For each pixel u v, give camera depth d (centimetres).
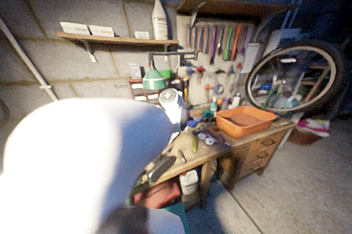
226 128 99.0
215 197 133.7
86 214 6.6
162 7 72.5
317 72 175.6
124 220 6.5
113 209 7.4
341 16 158.3
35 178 6.9
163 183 113.5
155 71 59.8
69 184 7.1
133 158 9.6
